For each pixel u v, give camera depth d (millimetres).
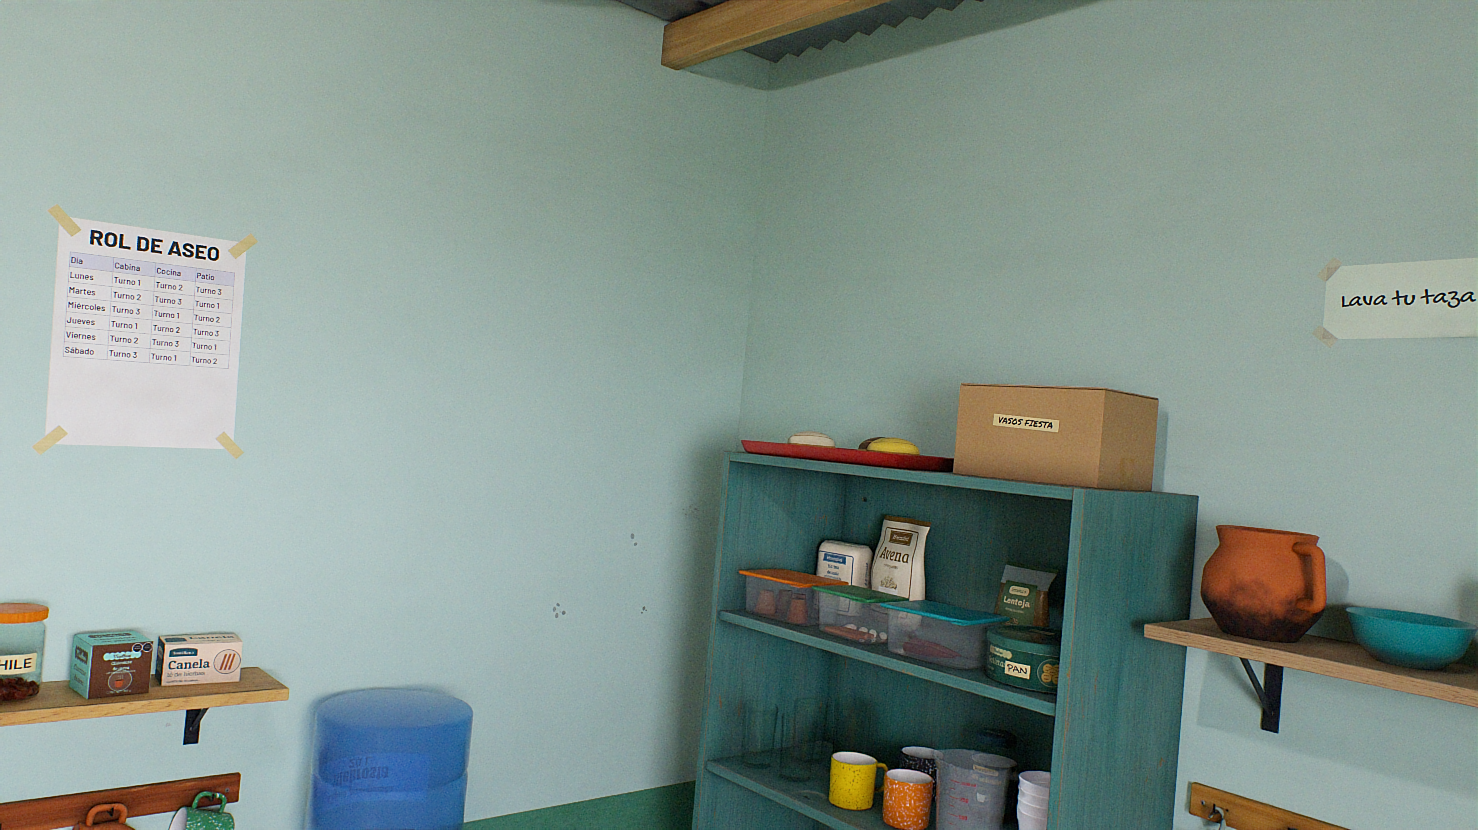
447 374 2154
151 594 1825
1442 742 1492
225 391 1886
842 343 2411
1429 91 1565
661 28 2455
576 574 2370
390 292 2071
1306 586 1499
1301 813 1621
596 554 2401
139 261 1791
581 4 2317
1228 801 1687
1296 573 1503
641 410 2464
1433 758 1498
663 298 2491
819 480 2309
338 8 1985
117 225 1768
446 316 2148
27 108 1683
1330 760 1597
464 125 2155
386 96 2050
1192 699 1758
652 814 2531
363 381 2045
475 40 2162
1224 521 1741
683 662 2574
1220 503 1748
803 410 2488
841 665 2329
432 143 2113
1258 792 1670
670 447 2522
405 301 2091
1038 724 1958
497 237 2212
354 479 2042
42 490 1717
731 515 2153
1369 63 1629
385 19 2043
